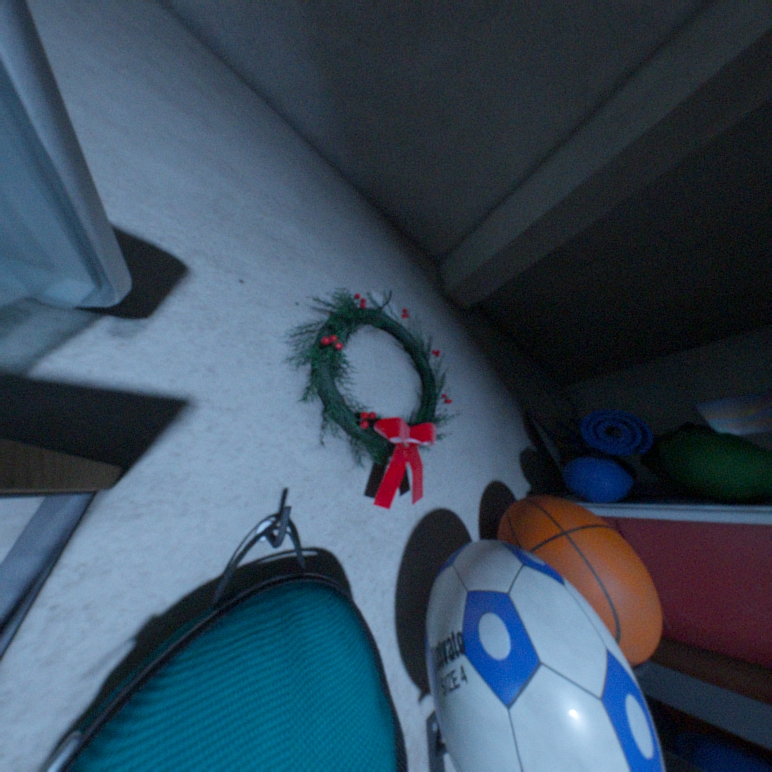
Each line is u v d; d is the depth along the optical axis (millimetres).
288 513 189
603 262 1186
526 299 1415
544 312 1542
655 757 138
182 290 272
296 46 550
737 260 1218
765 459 404
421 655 283
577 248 1102
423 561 346
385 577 295
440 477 459
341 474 314
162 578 174
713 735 431
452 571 243
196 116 412
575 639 169
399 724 154
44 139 101
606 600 279
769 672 331
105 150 278
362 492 324
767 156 795
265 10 504
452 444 542
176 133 365
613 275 1272
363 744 130
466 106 655
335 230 587
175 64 432
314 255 481
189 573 184
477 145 736
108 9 375
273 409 287
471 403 721
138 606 161
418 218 936
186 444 217
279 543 181
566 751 132
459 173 803
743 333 1921
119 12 389
